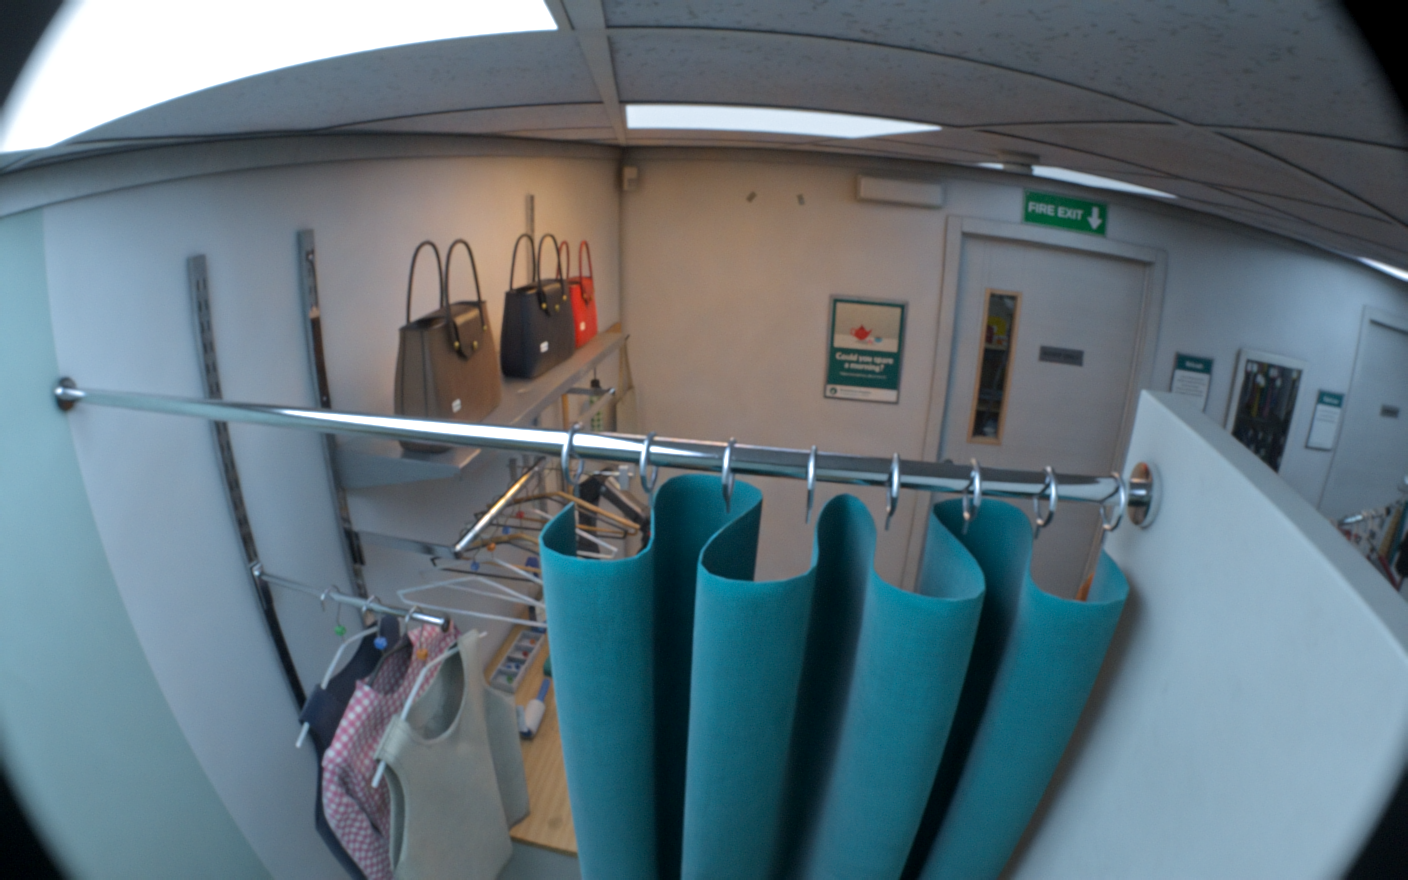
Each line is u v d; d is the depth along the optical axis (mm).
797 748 587
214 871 779
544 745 1664
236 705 920
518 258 1956
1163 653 345
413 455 1179
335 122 921
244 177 864
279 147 916
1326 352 2387
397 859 863
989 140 1238
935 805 612
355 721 874
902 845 466
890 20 401
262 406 503
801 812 641
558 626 441
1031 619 388
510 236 1883
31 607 517
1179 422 363
